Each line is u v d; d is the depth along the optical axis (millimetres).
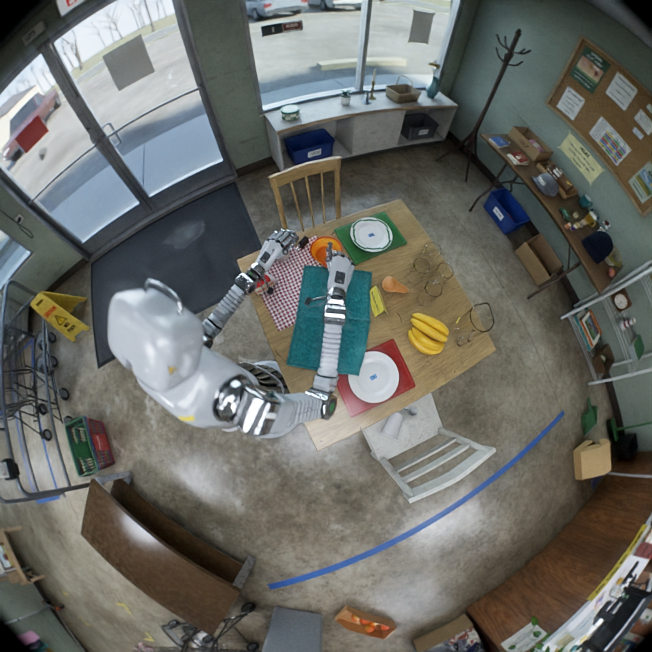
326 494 1566
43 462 1425
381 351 1063
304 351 1061
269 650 774
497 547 1402
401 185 2265
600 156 1026
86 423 1388
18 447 1407
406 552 1435
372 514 1527
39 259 1511
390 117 1913
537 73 1048
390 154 2397
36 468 1386
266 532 1473
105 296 1918
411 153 2418
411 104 1847
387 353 1062
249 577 1351
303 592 1329
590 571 709
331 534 1482
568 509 1438
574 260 1795
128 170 1590
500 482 1566
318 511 1530
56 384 1671
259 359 1805
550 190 1342
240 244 2049
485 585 1291
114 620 936
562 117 1139
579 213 1374
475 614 1088
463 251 2079
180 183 2053
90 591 1023
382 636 1121
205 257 2016
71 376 1704
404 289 1110
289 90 2840
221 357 577
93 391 1684
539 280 1956
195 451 1614
